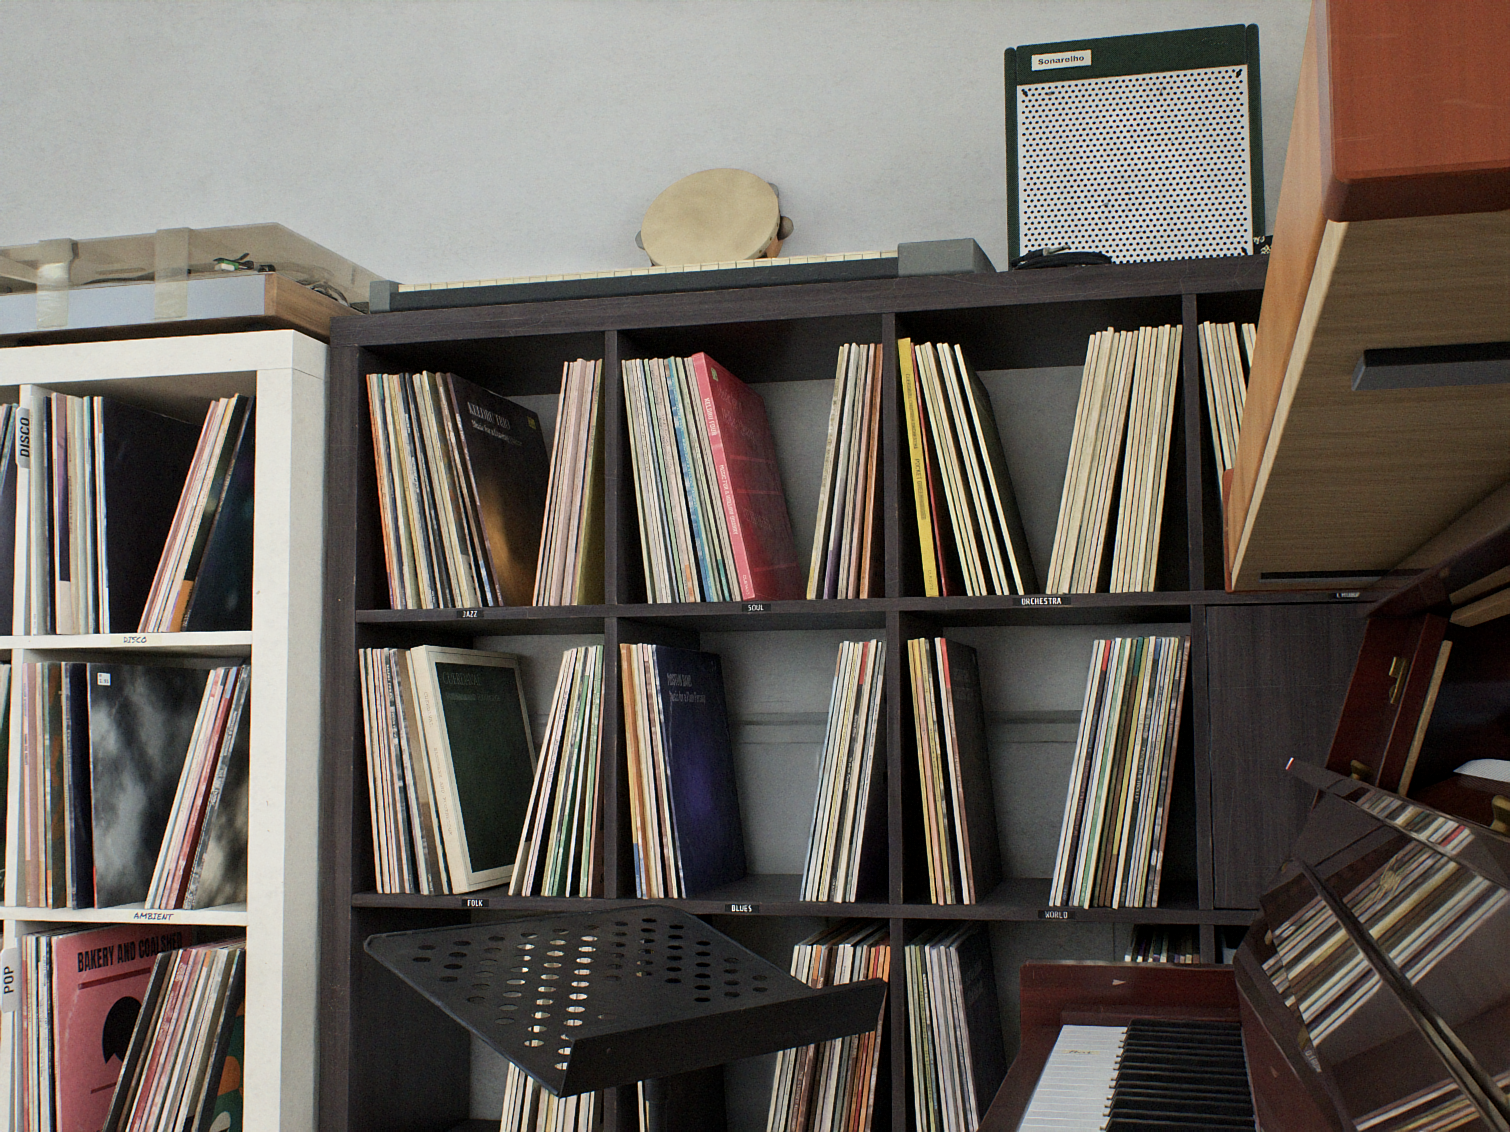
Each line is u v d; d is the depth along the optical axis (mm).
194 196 2869
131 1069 2208
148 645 2262
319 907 2273
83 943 2298
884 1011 2093
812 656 2557
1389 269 476
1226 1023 1505
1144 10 2517
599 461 2257
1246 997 1309
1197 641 2022
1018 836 2450
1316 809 1548
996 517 2192
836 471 2170
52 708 2268
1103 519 2076
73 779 2251
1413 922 808
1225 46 2187
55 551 2275
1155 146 2205
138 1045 2207
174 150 2885
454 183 2758
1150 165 2204
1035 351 2369
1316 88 482
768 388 2606
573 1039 1561
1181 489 2449
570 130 2717
